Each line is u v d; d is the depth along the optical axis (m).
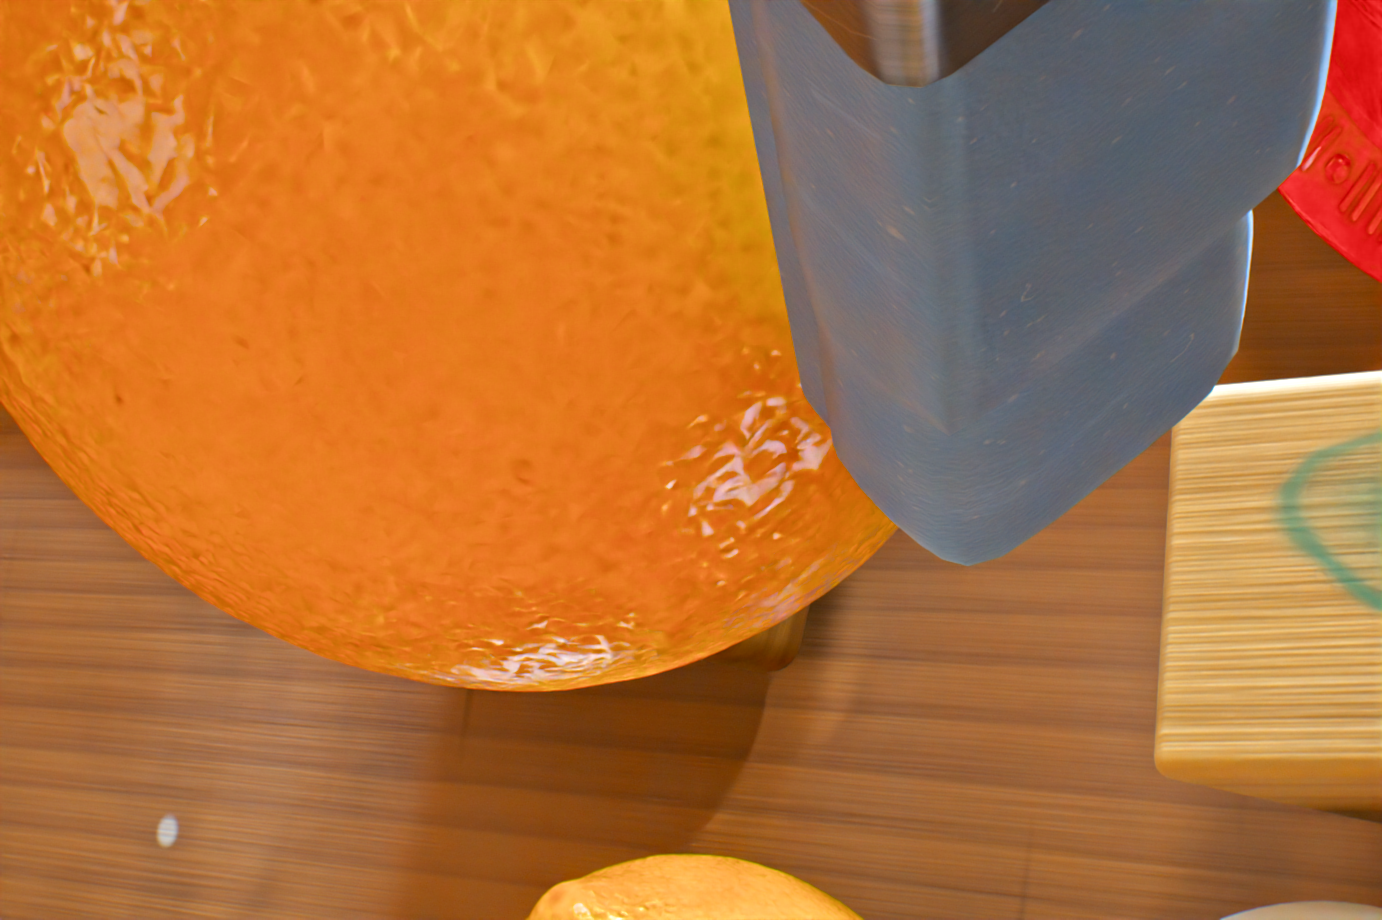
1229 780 0.340
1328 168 0.412
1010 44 0.112
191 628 0.578
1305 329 0.450
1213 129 0.130
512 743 0.525
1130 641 0.457
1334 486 0.336
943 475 0.149
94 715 0.589
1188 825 0.445
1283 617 0.336
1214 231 0.141
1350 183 0.410
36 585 0.606
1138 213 0.132
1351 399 0.337
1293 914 0.352
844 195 0.125
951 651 0.476
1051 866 0.458
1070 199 0.126
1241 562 0.341
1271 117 0.134
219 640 0.572
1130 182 0.129
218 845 0.562
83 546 0.600
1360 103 0.411
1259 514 0.341
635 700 0.511
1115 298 0.139
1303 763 0.332
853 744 0.483
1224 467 0.344
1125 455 0.160
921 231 0.121
